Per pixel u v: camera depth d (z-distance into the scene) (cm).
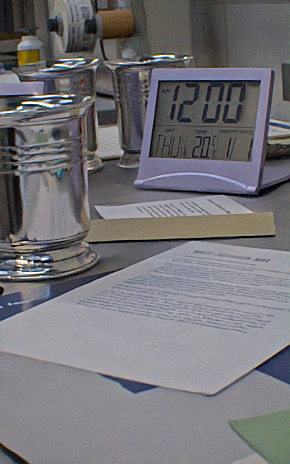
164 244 64.7
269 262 58.4
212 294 52.7
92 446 36.0
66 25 174.6
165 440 36.0
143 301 52.3
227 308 50.3
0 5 296.6
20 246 58.0
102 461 34.6
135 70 89.2
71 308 52.0
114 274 57.7
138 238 65.9
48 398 40.6
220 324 48.0
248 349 44.4
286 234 65.2
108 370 43.1
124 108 91.1
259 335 46.2
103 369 43.2
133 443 35.9
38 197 57.2
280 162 91.4
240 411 38.1
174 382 41.3
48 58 270.7
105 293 54.1
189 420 37.6
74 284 56.5
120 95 91.1
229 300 51.6
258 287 53.4
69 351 45.7
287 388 40.0
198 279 55.7
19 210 57.4
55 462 34.4
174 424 37.3
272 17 139.8
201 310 50.2
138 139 91.1
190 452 35.0
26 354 45.6
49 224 57.8
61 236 58.3
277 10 138.0
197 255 60.7
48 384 42.1
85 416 38.6
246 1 147.2
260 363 42.6
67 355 45.2
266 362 42.9
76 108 56.8
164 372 42.4
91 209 76.6
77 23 174.1
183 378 41.6
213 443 35.5
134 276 57.1
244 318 48.6
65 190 57.9
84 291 54.7
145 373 42.5
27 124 55.9
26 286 57.2
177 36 153.1
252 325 47.6
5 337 48.2
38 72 87.6
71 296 54.0
